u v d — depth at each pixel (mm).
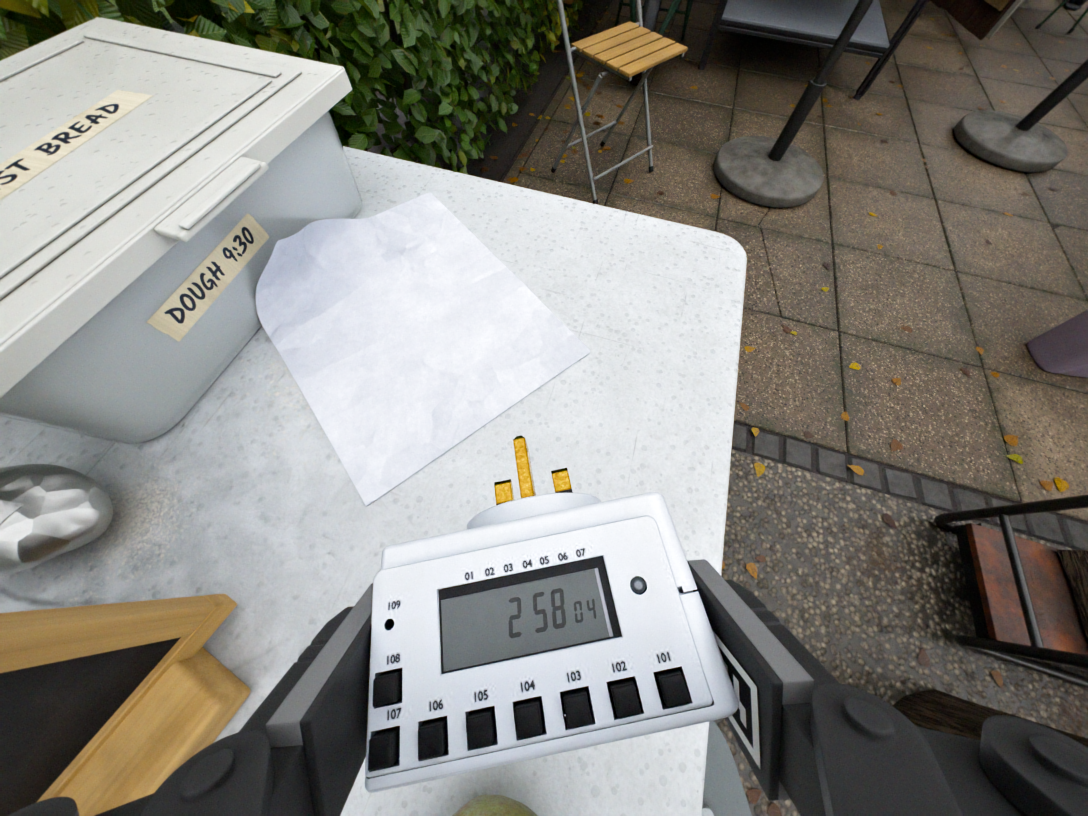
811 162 1615
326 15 1208
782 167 1556
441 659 67
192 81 267
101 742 166
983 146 1752
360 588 220
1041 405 1157
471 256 348
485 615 70
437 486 249
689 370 299
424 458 256
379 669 67
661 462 262
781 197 1512
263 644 206
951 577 918
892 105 2005
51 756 151
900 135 1866
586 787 183
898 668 827
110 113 245
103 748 166
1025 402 1160
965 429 1109
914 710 757
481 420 271
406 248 350
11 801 145
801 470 1034
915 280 1393
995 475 1045
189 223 202
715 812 495
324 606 215
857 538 954
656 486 254
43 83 260
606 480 255
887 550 943
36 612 127
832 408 1128
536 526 80
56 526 196
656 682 64
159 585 217
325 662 62
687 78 2072
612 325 317
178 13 671
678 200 1568
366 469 252
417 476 252
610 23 2381
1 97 250
